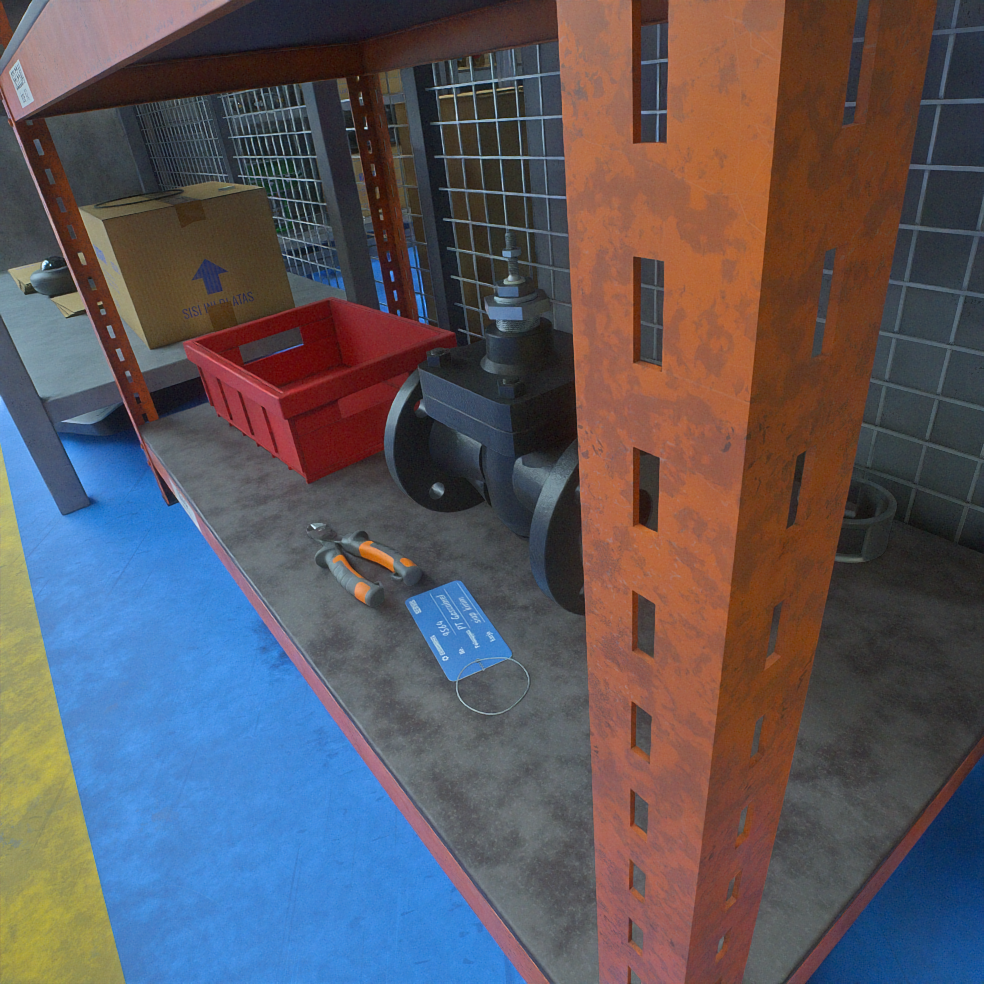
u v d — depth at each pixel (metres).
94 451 1.393
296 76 1.062
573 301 0.135
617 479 0.146
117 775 0.686
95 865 0.602
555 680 0.551
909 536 0.653
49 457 1.123
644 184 0.110
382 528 0.771
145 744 0.718
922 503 0.735
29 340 1.451
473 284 1.379
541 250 1.077
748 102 0.090
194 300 1.285
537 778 0.476
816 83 0.091
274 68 1.039
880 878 0.423
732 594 0.132
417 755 0.504
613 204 0.117
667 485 0.134
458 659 0.582
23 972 0.527
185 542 1.053
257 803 0.642
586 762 0.482
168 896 0.571
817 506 0.141
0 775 0.700
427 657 0.590
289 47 1.032
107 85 0.921
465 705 0.538
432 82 1.068
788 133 0.091
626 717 0.182
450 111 1.218
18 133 0.856
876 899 0.506
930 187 0.609
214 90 1.002
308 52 1.059
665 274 0.114
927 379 0.679
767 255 0.098
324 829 0.611
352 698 0.559
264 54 1.024
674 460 0.129
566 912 0.396
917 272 0.647
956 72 0.558
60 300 1.712
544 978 0.379
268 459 0.954
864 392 0.135
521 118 0.922
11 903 0.578
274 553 0.752
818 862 0.403
